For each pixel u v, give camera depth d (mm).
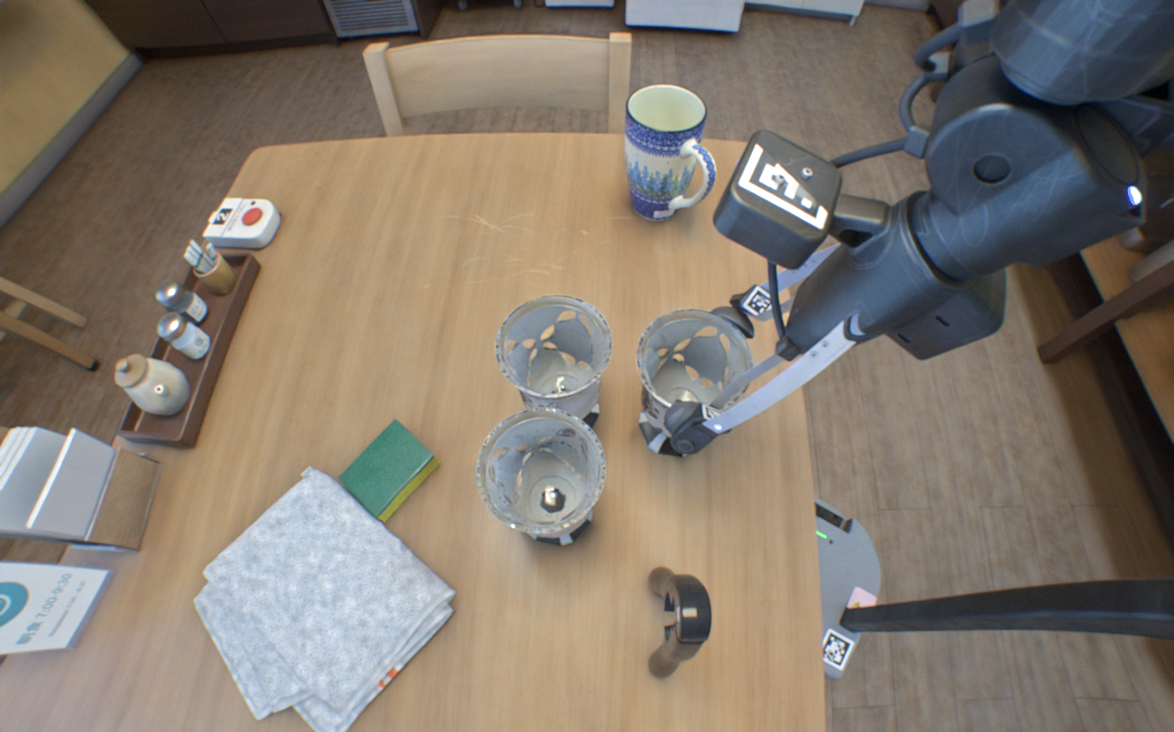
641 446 508
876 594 952
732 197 207
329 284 595
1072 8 109
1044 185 143
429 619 417
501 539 470
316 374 543
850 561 982
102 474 420
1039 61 119
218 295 585
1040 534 1140
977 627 571
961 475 1215
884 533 1158
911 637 1052
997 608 521
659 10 1919
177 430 507
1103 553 1114
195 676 407
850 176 1669
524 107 1815
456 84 751
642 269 599
